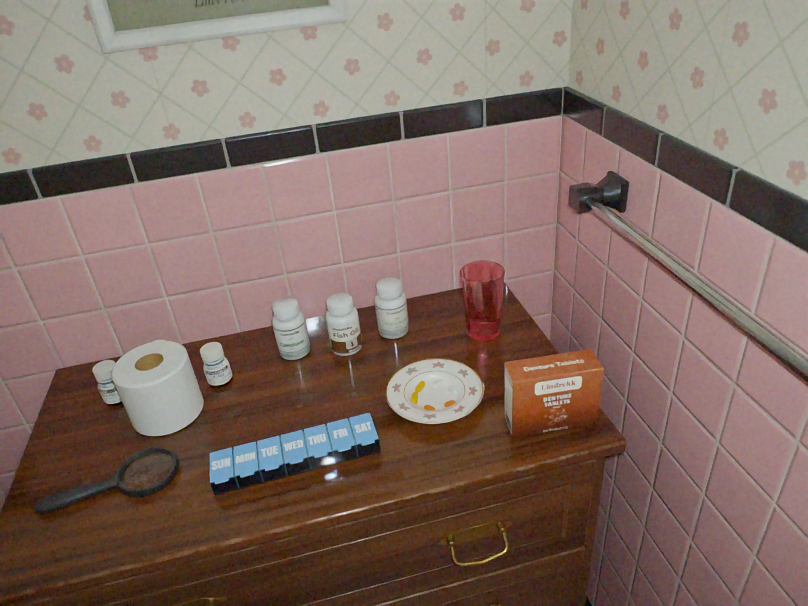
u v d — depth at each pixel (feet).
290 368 3.403
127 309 3.560
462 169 3.613
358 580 2.877
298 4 2.964
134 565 2.415
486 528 2.897
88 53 2.877
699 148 2.516
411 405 2.984
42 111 2.954
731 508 2.748
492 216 3.825
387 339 3.559
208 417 3.116
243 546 2.498
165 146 3.175
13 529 2.607
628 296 3.280
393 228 3.704
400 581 2.952
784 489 2.389
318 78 3.185
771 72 2.091
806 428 2.217
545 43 3.373
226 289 3.646
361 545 2.751
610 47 3.025
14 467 3.930
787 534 2.419
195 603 2.679
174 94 3.059
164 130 3.134
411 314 3.758
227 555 2.578
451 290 3.954
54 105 2.954
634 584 3.889
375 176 3.507
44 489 2.788
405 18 3.135
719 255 2.503
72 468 2.888
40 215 3.175
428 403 3.039
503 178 3.708
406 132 3.402
